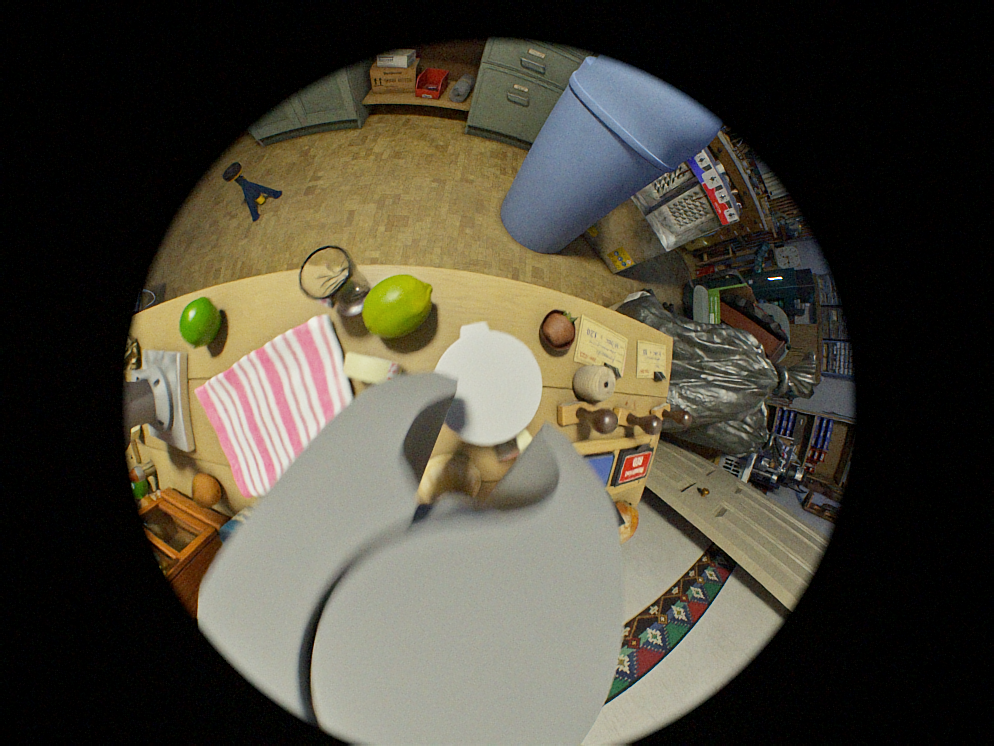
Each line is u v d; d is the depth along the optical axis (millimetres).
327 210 598
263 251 534
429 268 189
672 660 135
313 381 168
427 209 745
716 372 338
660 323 427
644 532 562
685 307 1319
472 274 202
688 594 273
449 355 124
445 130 610
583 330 248
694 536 473
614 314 261
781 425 837
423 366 208
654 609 272
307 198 535
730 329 294
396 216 715
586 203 511
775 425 857
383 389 52
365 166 577
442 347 210
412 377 71
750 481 721
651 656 164
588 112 192
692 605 238
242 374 134
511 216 765
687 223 592
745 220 503
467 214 801
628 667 159
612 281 1091
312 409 172
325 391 171
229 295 118
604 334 259
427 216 755
